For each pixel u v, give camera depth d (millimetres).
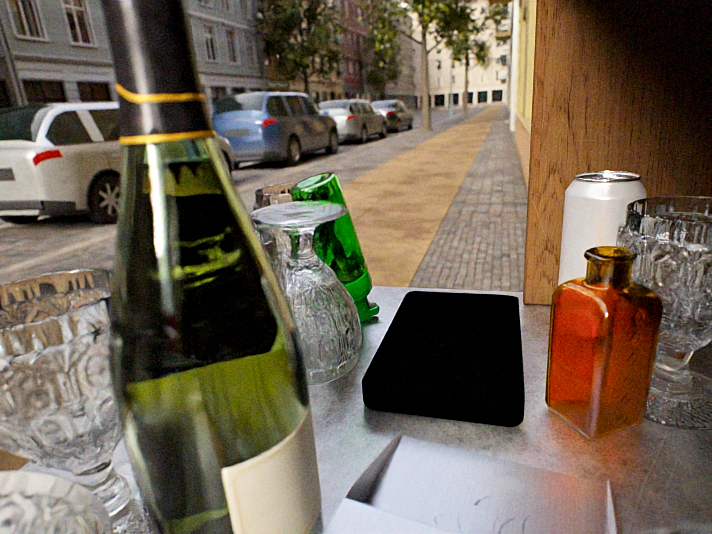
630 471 287
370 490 285
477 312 514
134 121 167
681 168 440
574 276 422
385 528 230
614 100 438
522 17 10260
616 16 415
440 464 302
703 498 264
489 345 443
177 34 166
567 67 440
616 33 419
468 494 276
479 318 500
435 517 263
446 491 280
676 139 433
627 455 300
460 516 262
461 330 477
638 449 304
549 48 439
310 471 224
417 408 349
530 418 342
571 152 463
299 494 215
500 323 485
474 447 318
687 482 276
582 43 430
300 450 212
